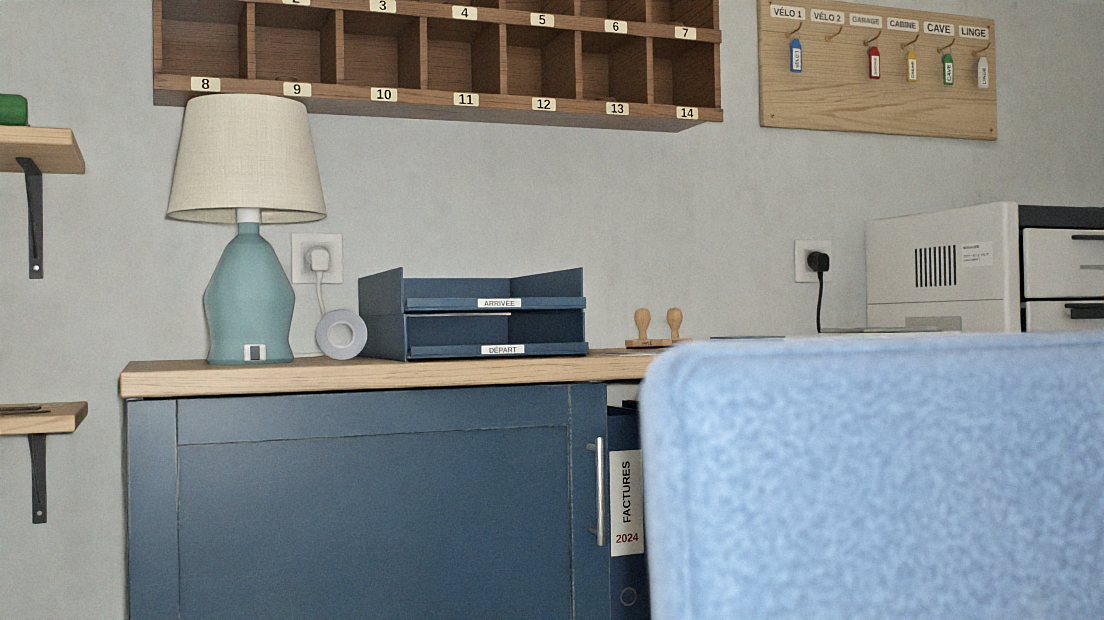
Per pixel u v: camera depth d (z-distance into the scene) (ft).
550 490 4.589
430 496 4.399
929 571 1.672
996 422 1.779
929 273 6.181
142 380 3.940
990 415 1.777
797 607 1.559
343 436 4.253
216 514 4.095
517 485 4.536
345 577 4.268
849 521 1.618
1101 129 7.772
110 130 5.358
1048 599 1.793
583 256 6.275
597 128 6.309
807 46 6.788
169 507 4.012
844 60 6.889
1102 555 1.862
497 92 5.575
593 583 4.629
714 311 6.583
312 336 5.703
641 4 5.887
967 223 5.900
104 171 5.345
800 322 6.806
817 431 1.625
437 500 4.409
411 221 5.908
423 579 4.382
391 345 4.747
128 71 5.393
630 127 6.295
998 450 1.775
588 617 4.618
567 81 5.792
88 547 5.288
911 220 6.320
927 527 1.680
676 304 6.489
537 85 6.165
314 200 4.603
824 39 6.836
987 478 1.758
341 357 4.941
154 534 3.991
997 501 1.763
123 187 5.376
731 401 1.578
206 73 5.507
